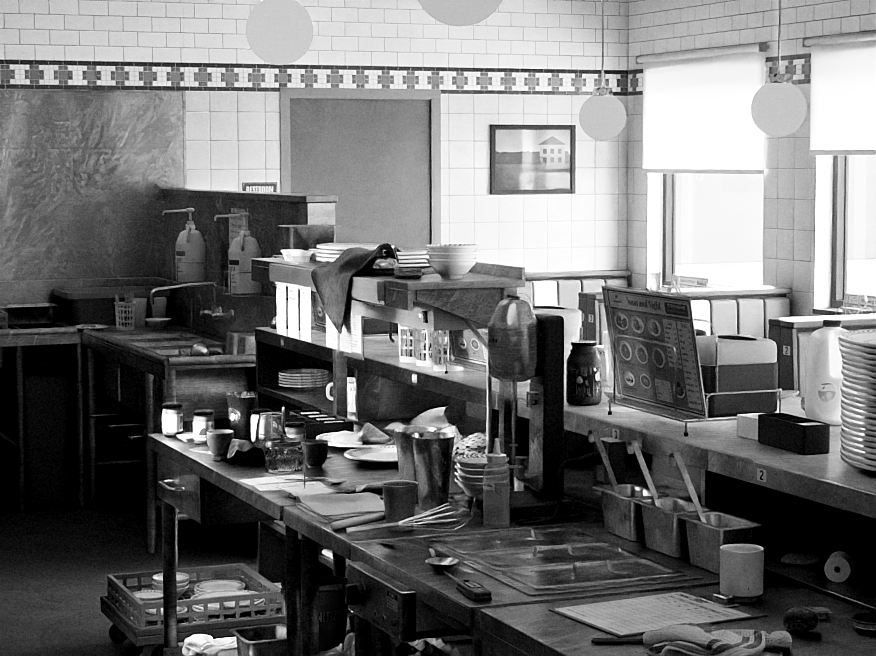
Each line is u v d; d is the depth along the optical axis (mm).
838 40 9142
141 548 8387
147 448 8228
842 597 3569
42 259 9981
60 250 10014
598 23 11120
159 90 10152
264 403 6972
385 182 10699
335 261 5095
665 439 4163
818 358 4331
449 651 4490
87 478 10159
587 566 3813
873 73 8952
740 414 4180
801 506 4124
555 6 11005
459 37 10790
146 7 10088
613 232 11266
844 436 3716
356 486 4693
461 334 5354
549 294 11024
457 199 10863
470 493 4578
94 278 10095
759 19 9885
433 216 10810
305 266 5342
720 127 10239
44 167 9947
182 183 10238
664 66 10774
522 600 3543
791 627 3300
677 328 4186
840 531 4168
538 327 4350
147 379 8200
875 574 3755
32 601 7381
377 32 10598
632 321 4393
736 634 3097
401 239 10763
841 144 9212
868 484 3557
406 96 10687
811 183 9502
